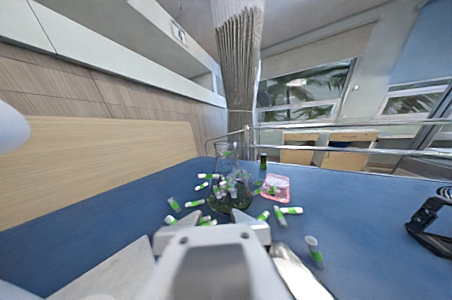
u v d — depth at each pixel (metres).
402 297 0.115
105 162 0.397
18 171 0.263
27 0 0.286
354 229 0.190
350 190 0.303
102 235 0.202
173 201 0.246
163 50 0.748
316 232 0.188
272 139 2.247
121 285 0.126
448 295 0.115
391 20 1.170
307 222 0.207
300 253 0.158
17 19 0.278
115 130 0.414
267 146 0.575
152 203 0.286
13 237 0.206
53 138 0.300
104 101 0.454
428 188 0.295
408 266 0.139
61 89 0.362
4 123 0.073
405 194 0.276
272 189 0.306
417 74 1.203
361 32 1.259
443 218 0.205
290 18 1.264
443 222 0.197
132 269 0.140
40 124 0.282
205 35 1.441
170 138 0.631
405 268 0.138
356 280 0.129
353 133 1.292
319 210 0.235
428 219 0.159
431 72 1.161
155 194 0.325
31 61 0.315
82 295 0.120
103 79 0.445
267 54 1.696
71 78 0.377
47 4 0.455
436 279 0.127
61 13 0.492
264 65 1.789
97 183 0.384
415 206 0.237
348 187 0.317
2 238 0.205
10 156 0.254
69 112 0.381
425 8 1.050
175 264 0.051
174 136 0.654
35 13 0.297
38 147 0.282
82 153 0.348
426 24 1.077
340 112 1.640
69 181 0.331
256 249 0.061
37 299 0.072
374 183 0.332
